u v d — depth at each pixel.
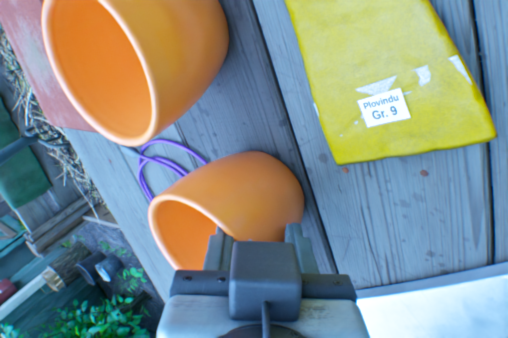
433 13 0.196
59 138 1.222
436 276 0.311
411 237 0.305
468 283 0.273
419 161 0.265
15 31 0.365
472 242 0.273
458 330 0.302
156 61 0.228
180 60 0.244
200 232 0.375
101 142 0.539
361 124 0.252
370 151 0.258
